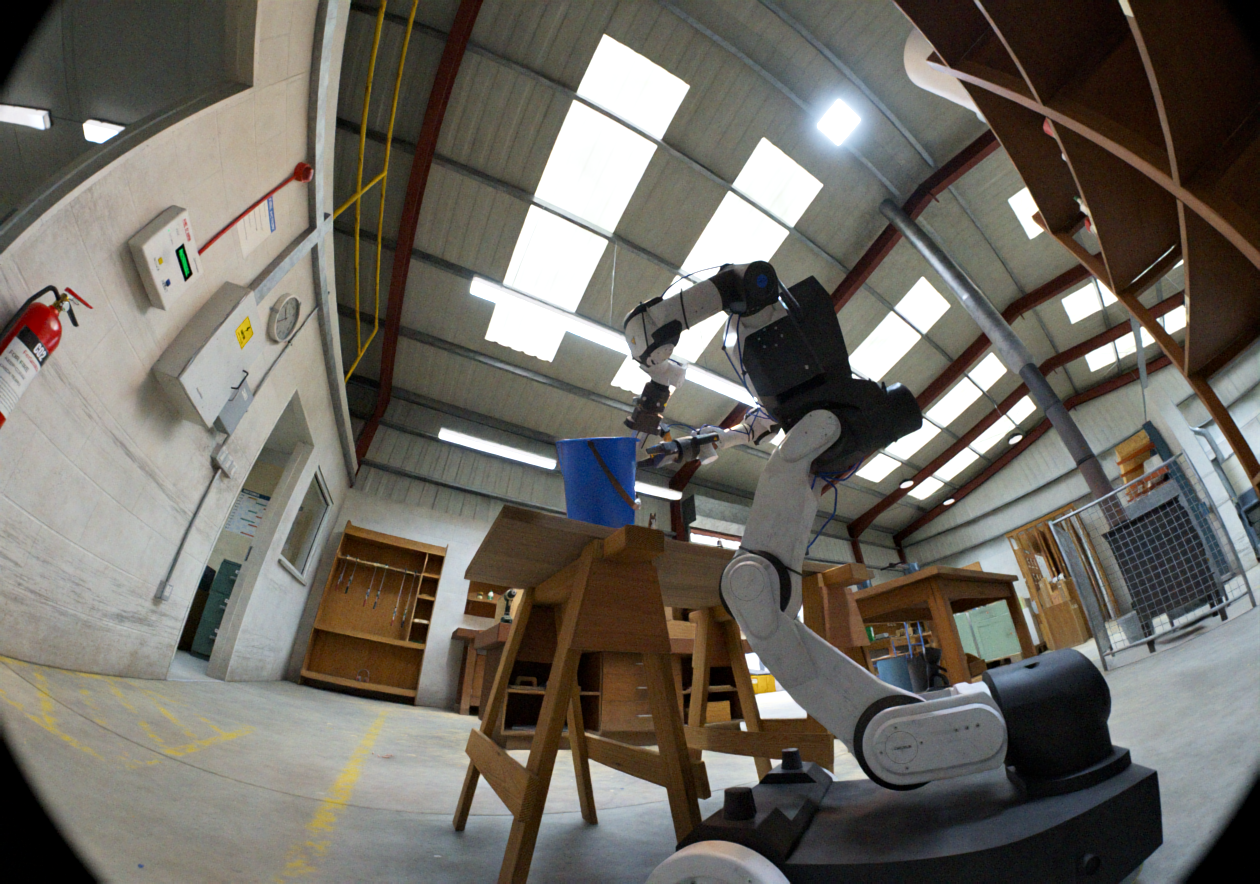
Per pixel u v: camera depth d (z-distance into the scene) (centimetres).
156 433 108.4
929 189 398.9
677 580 108.7
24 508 44.3
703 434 139.1
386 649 376.9
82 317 61.2
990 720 36.7
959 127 344.4
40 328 40.6
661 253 467.2
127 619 91.9
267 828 42.3
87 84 85.1
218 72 119.6
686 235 454.2
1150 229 71.1
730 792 42.6
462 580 466.4
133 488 97.4
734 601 66.5
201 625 248.4
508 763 56.8
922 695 54.4
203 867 21.9
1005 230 442.3
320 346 259.7
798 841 37.8
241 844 33.0
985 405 736.7
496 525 74.8
